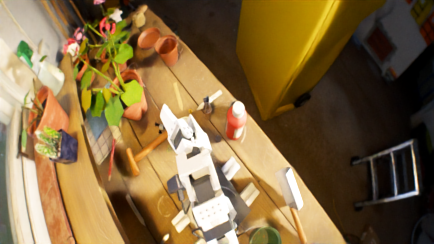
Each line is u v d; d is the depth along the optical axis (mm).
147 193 491
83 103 358
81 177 292
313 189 1285
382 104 1601
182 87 619
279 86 1051
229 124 462
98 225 260
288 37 803
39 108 242
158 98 604
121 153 532
